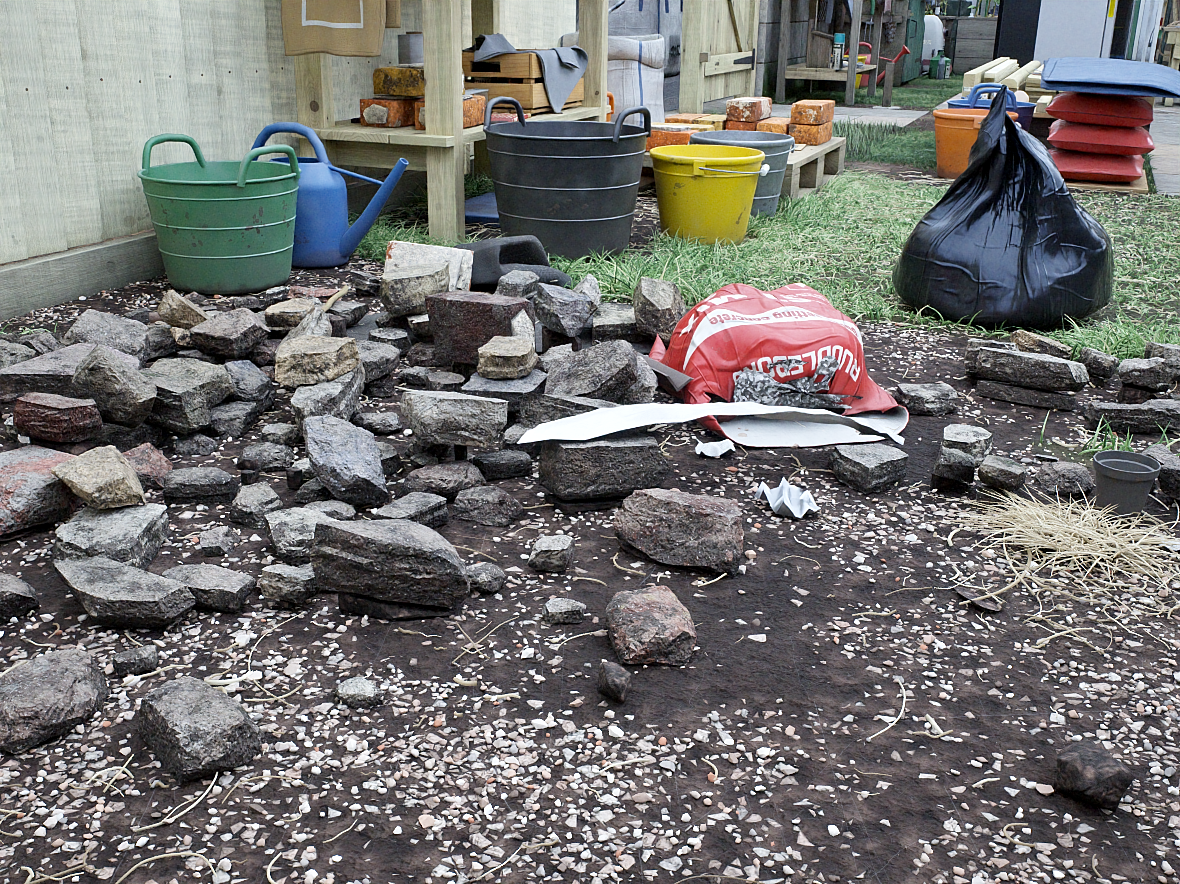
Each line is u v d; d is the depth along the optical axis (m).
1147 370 1.841
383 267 2.725
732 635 1.169
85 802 0.918
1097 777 0.920
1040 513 1.399
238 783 0.938
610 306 2.231
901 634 1.184
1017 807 0.932
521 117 2.972
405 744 0.995
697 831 0.894
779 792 0.942
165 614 1.147
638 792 0.940
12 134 2.248
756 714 1.047
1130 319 2.205
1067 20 7.557
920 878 0.854
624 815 0.914
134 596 1.149
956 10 11.520
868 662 1.133
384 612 1.186
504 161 2.747
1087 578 1.304
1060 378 1.822
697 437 1.705
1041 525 1.359
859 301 2.408
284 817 0.906
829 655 1.139
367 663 1.113
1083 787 0.918
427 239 2.818
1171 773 0.968
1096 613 1.231
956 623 1.207
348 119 3.139
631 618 1.131
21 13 2.219
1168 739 1.021
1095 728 1.036
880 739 1.014
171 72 2.598
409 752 0.985
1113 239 3.206
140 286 2.532
